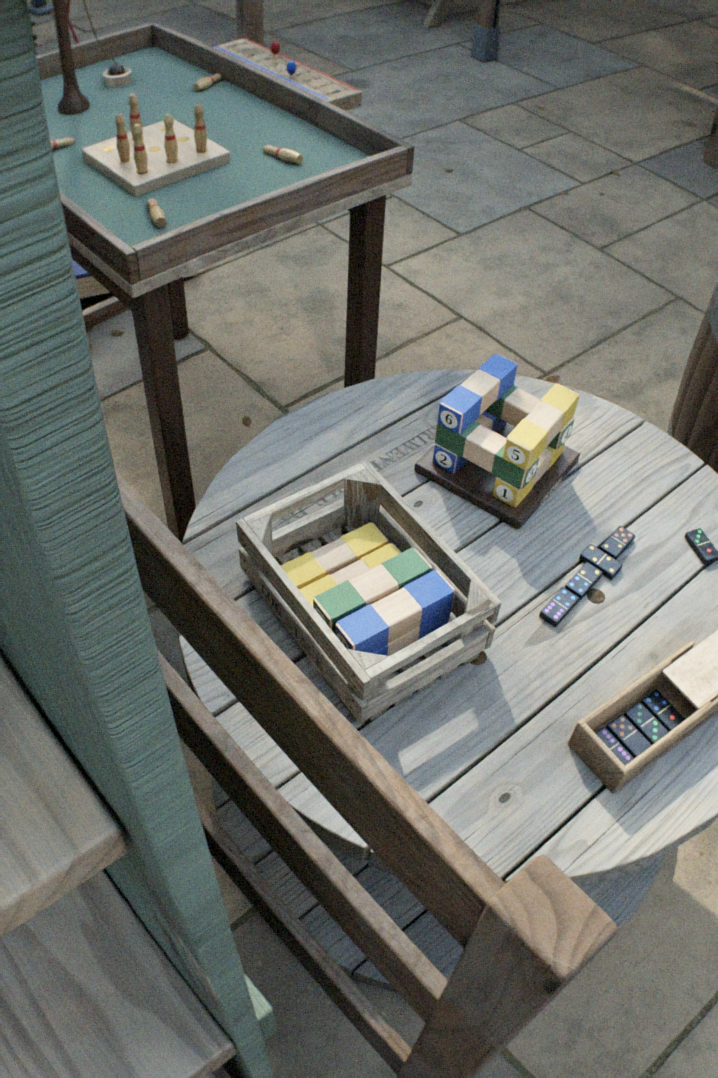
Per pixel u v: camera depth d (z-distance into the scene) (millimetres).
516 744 1006
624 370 2294
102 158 1404
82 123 1538
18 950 528
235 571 1150
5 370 123
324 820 943
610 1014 1310
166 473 1550
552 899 462
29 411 131
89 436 142
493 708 1034
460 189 2867
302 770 628
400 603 1021
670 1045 1280
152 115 1556
